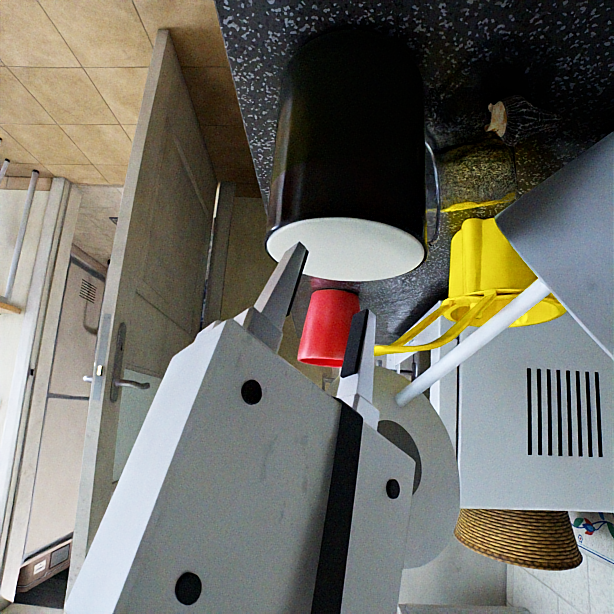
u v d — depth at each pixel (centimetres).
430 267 50.6
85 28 128.5
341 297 61.9
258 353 11.8
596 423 54.1
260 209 219.8
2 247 218.1
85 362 364.7
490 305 44.3
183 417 10.1
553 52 19.4
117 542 9.3
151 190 127.9
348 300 62.1
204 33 129.4
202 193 191.6
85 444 101.1
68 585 94.1
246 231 217.4
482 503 52.3
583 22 17.7
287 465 11.3
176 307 165.8
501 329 34.0
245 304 209.5
